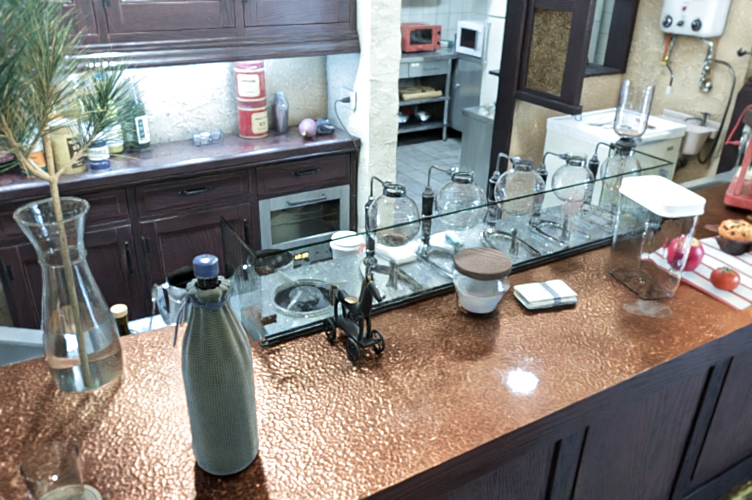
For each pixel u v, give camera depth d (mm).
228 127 2542
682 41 3267
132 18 1959
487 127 3535
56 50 807
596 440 1526
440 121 5864
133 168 2136
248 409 810
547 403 981
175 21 2026
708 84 3170
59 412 940
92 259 2193
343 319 1126
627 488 1732
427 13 5887
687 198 1213
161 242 2298
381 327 1165
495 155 3465
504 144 3382
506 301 1259
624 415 1549
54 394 977
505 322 1188
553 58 3005
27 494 802
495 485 1369
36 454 864
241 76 2377
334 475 840
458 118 5716
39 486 814
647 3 3393
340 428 921
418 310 1221
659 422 1668
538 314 1217
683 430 1770
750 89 2904
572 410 990
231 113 2525
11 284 2080
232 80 2474
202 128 2490
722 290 1315
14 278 2077
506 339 1137
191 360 756
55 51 807
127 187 2148
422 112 5907
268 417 939
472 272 1149
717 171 3122
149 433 904
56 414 936
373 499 819
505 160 3403
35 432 902
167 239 2305
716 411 1838
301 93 2645
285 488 819
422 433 915
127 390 989
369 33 2299
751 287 1328
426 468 854
